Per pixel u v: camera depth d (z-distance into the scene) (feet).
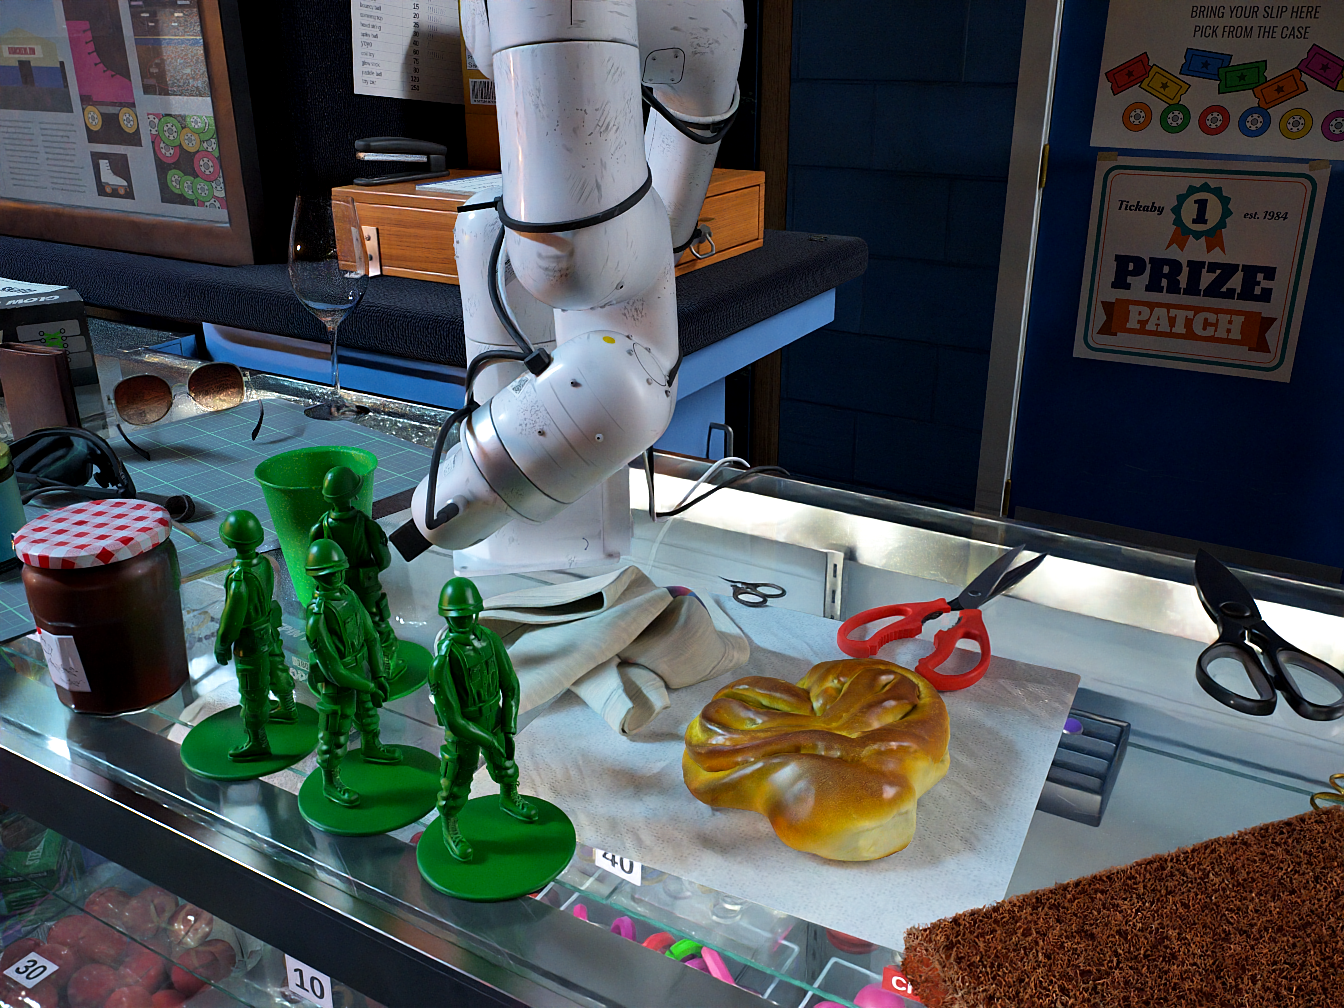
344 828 2.032
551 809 2.070
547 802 2.089
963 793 2.128
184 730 3.592
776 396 10.454
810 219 9.731
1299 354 8.205
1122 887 1.784
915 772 2.022
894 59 8.950
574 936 1.840
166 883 2.129
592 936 1.840
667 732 2.314
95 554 2.222
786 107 9.517
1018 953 1.660
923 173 9.125
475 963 1.753
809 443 10.441
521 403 2.128
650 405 2.106
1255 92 7.815
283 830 2.084
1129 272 8.597
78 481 3.430
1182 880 1.798
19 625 2.724
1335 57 7.528
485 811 2.068
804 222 9.768
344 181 5.395
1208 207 8.188
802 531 3.495
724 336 4.779
